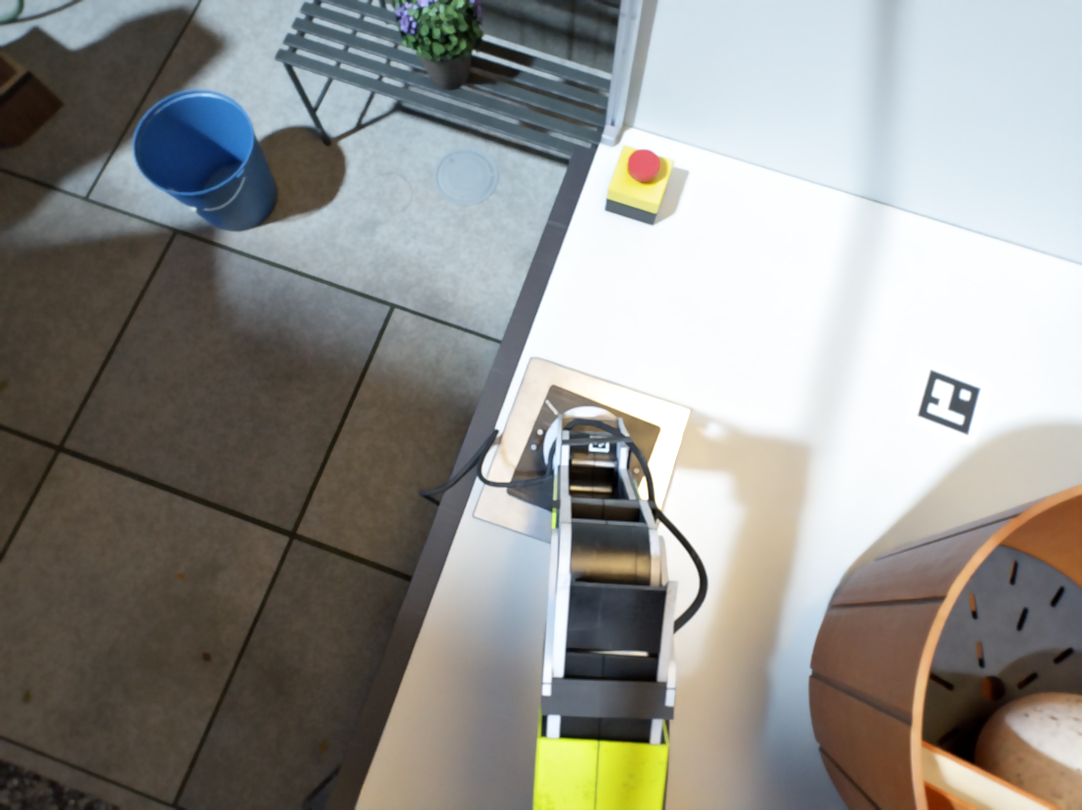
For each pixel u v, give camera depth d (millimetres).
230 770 1471
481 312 1723
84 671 1513
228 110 1625
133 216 1774
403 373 1683
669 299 875
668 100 862
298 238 1762
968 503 821
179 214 1772
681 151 926
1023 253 898
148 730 1487
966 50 663
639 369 853
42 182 1789
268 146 1822
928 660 457
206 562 1571
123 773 1466
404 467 1629
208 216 1661
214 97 1595
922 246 898
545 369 838
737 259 890
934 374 857
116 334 1695
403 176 1808
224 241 1756
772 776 747
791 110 810
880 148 821
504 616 782
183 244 1753
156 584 1558
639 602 345
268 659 1524
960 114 736
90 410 1649
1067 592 702
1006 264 894
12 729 1483
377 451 1637
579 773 368
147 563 1568
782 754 753
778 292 880
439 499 1613
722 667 773
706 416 840
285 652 1528
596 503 457
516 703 760
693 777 746
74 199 1778
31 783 1462
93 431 1637
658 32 766
